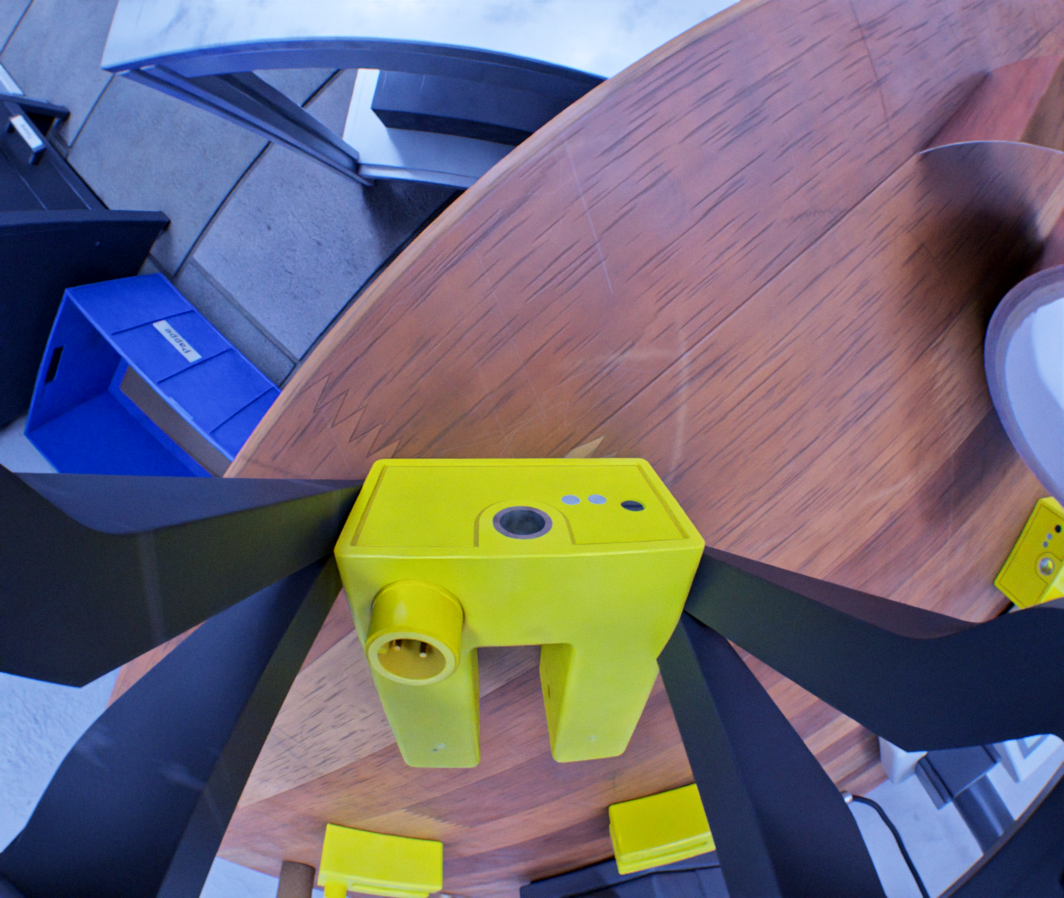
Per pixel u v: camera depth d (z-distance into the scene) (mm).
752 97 53
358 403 71
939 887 185
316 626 55
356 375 68
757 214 62
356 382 69
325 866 136
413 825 159
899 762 158
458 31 159
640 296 68
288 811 151
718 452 82
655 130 55
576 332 69
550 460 78
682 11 158
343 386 69
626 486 71
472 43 163
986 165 56
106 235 511
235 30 135
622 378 74
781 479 87
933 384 81
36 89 393
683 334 71
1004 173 56
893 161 57
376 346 67
